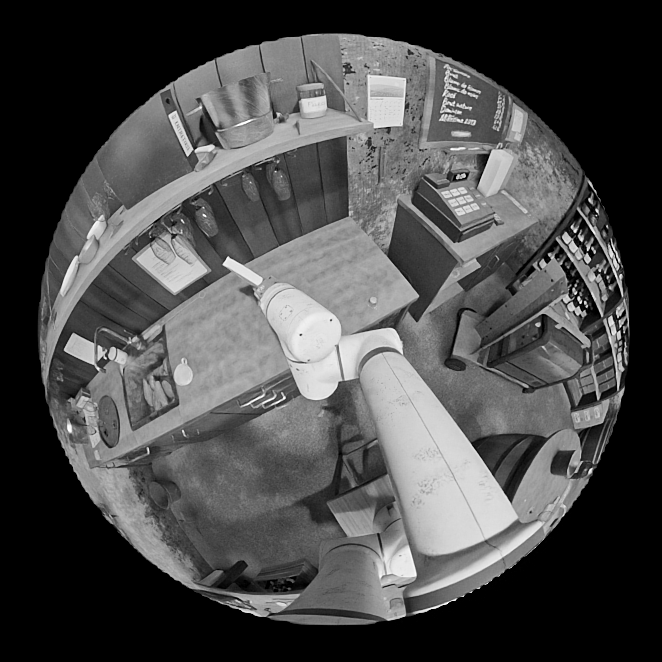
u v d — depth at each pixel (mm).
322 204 971
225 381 837
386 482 650
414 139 809
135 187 340
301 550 1196
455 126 750
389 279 955
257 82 243
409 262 1482
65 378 627
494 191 1166
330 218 1077
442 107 616
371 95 521
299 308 371
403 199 1160
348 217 1116
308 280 979
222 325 930
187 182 369
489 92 425
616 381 612
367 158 842
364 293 937
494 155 874
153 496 1159
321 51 261
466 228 925
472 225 933
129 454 863
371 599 110
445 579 54
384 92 514
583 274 907
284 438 1577
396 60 333
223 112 287
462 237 954
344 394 1678
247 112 313
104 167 198
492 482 124
